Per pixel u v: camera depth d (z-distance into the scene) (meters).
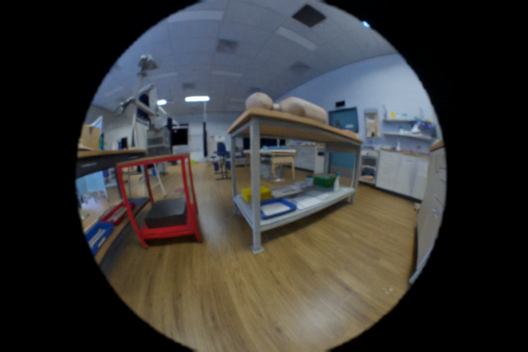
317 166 3.480
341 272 0.466
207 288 0.413
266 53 2.143
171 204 0.868
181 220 0.744
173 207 0.820
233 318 0.265
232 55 2.149
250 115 0.555
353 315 0.165
